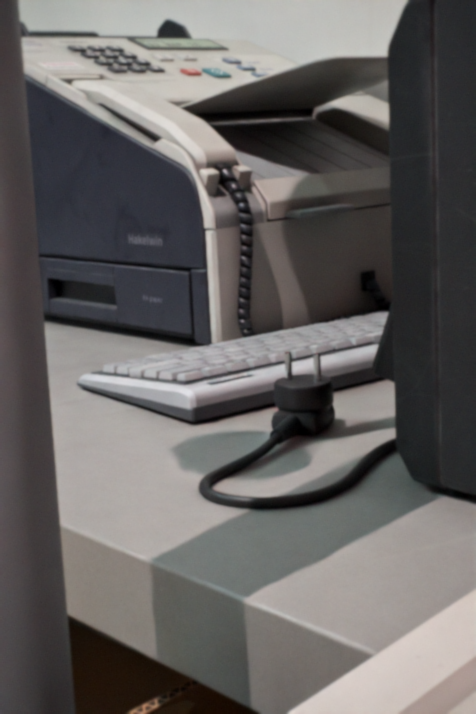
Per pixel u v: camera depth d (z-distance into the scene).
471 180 0.531
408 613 0.450
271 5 1.396
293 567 0.501
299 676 0.453
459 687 0.163
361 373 0.819
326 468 0.637
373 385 0.822
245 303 0.950
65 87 1.047
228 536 0.541
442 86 0.535
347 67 0.998
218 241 0.939
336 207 1.003
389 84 0.560
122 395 0.802
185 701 0.566
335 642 0.434
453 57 0.527
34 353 0.384
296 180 1.012
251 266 0.949
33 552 0.388
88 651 0.851
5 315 0.372
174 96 1.085
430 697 0.159
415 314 0.571
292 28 1.377
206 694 0.578
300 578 0.489
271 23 1.402
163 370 0.785
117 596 0.542
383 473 0.623
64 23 1.722
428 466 0.582
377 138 1.148
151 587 0.520
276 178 0.999
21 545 0.384
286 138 1.115
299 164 1.051
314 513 0.567
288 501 0.575
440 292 0.557
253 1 1.418
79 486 0.627
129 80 1.103
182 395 0.741
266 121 1.157
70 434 0.733
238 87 0.993
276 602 0.466
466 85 0.524
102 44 1.208
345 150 1.122
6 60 0.367
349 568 0.497
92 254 1.063
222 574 0.497
